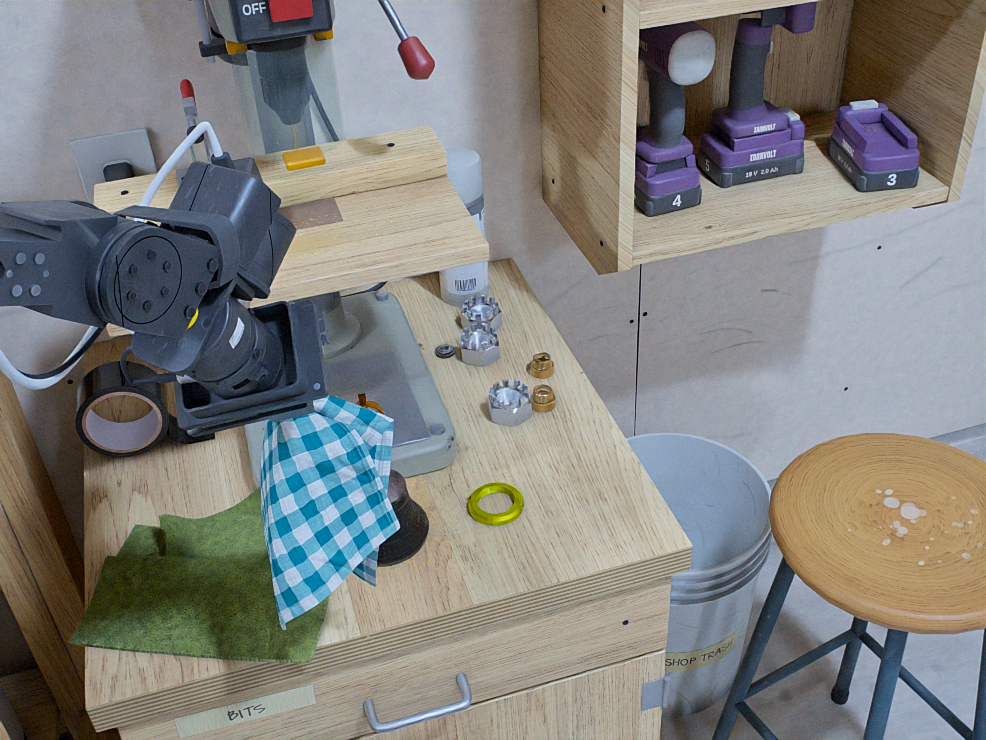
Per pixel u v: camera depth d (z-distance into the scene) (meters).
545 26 1.315
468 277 1.404
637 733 1.257
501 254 1.522
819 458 1.340
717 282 1.668
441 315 1.418
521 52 1.358
